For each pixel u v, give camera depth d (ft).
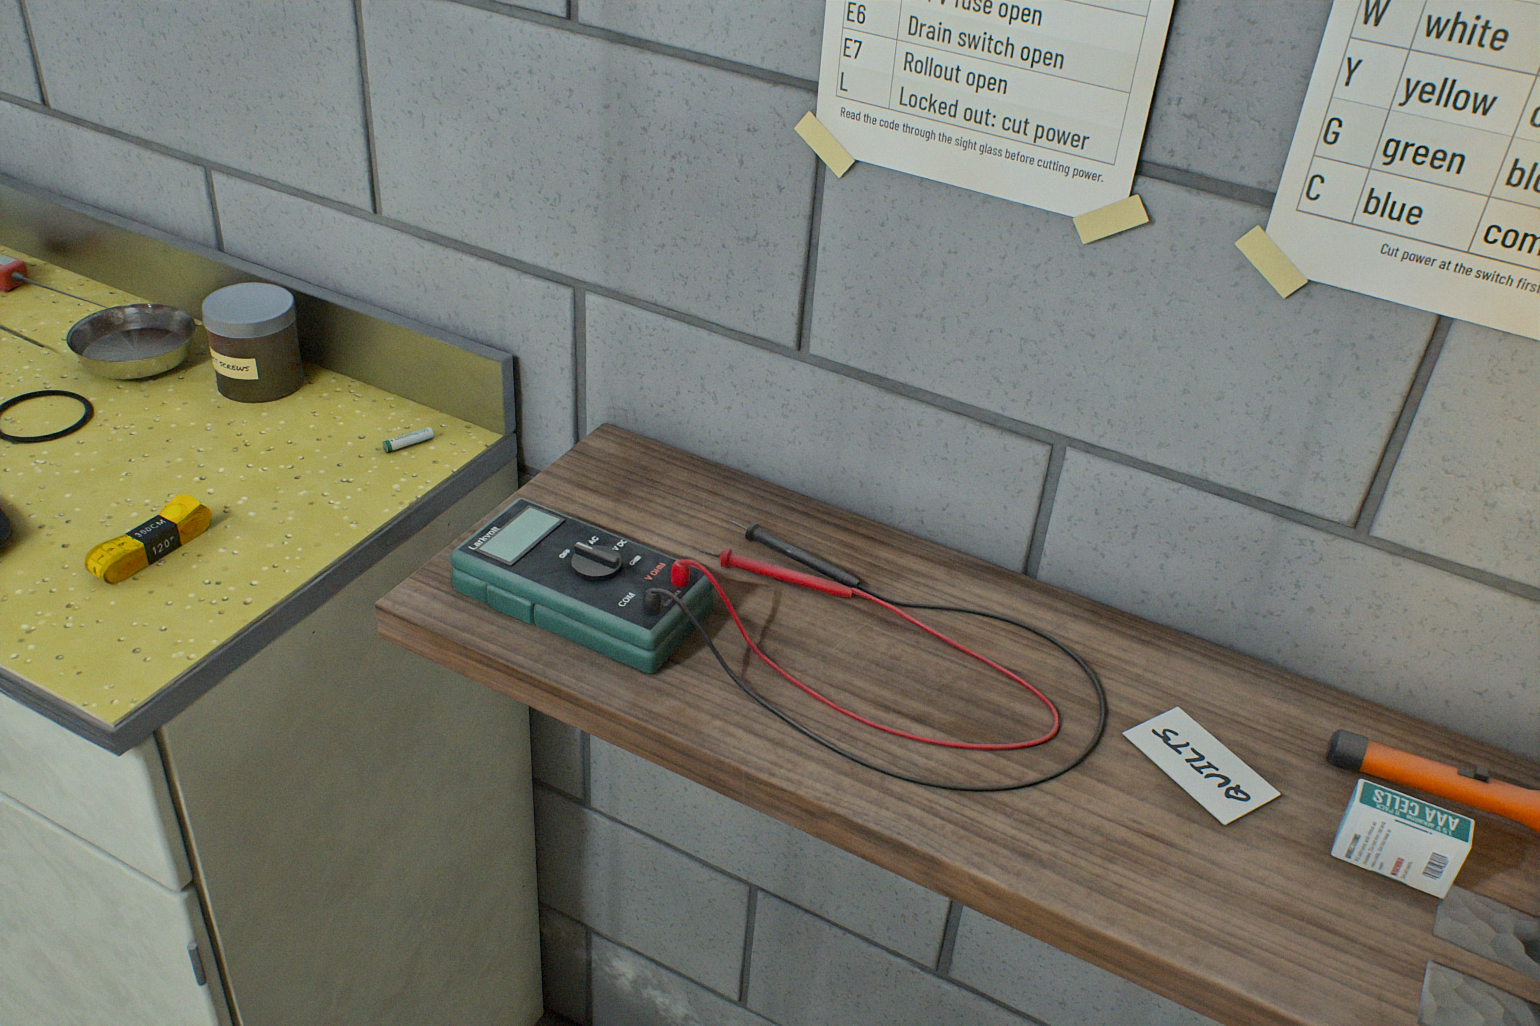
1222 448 3.012
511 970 5.255
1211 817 2.812
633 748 2.972
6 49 4.309
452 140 3.622
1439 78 2.446
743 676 3.055
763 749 2.881
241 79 3.882
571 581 3.093
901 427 3.395
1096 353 3.042
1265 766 2.938
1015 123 2.857
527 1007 5.509
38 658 3.142
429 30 3.480
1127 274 2.918
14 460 3.742
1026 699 3.056
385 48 3.576
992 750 2.923
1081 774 2.884
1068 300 3.011
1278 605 3.140
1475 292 2.594
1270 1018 2.474
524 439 4.058
